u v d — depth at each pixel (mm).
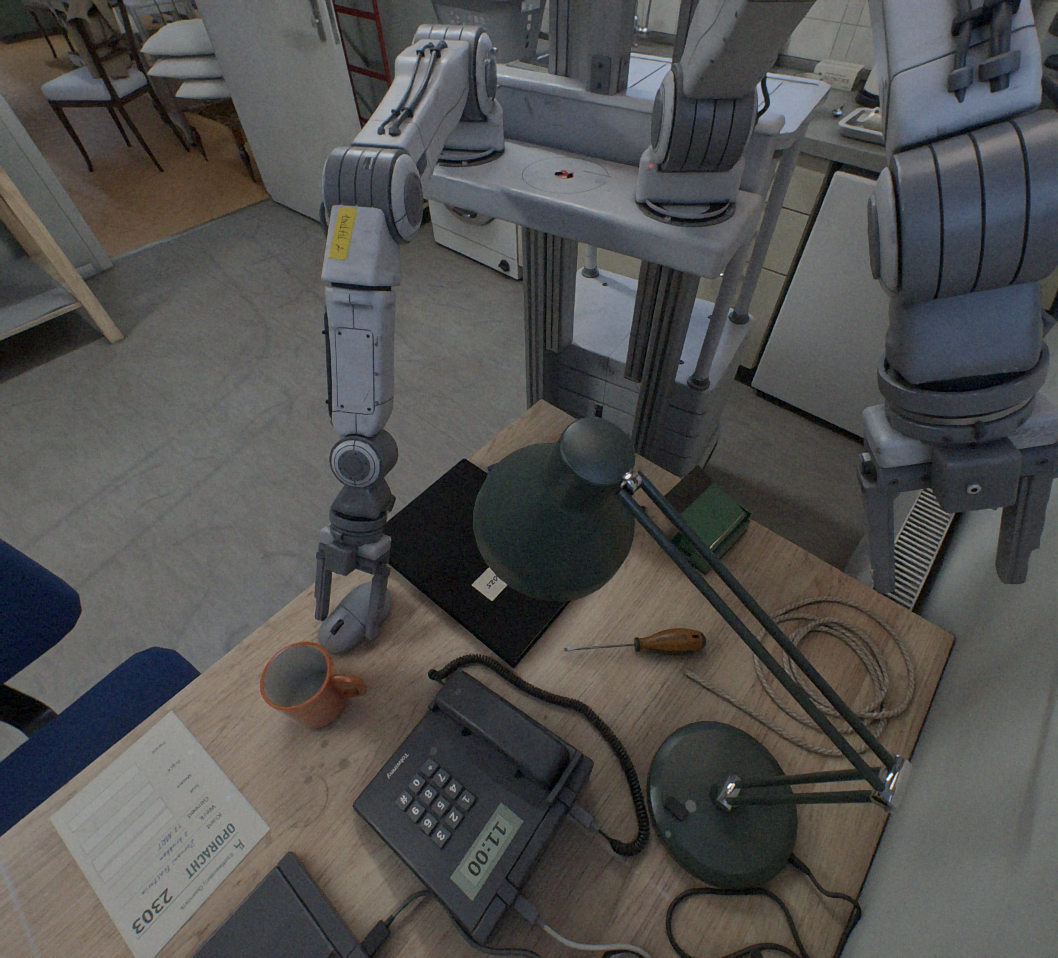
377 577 689
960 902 425
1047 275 225
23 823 615
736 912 561
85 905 568
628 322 1420
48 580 874
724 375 1313
